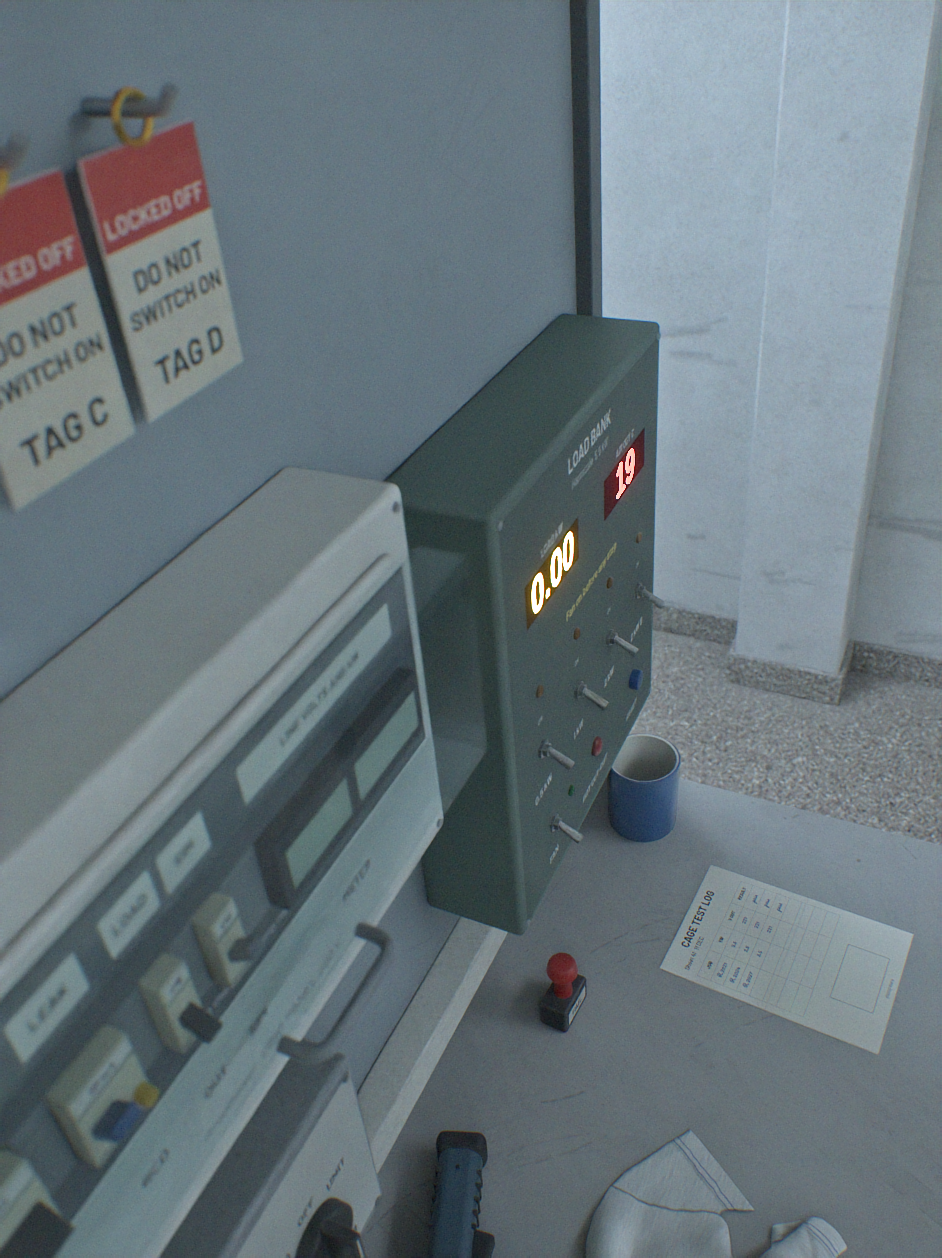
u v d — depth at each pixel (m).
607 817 1.241
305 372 0.610
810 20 1.873
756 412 2.325
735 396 2.485
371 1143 0.836
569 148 0.884
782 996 1.035
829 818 1.214
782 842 1.191
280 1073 0.646
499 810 0.812
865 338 2.137
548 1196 0.901
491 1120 0.958
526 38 0.775
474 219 0.758
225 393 0.550
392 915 0.868
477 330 0.797
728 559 2.739
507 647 0.729
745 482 2.597
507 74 0.759
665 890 1.150
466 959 0.967
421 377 0.734
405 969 0.914
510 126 0.779
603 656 0.941
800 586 2.518
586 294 0.958
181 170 0.458
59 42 0.417
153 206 0.448
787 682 2.669
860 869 1.152
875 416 2.219
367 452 0.689
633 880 1.164
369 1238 0.885
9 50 0.398
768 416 2.317
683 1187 0.896
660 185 2.291
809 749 2.533
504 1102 0.971
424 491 0.694
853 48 1.869
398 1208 0.902
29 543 0.454
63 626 0.481
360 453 0.681
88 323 0.429
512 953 1.100
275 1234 0.609
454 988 0.943
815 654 2.606
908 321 2.228
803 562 2.479
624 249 2.403
